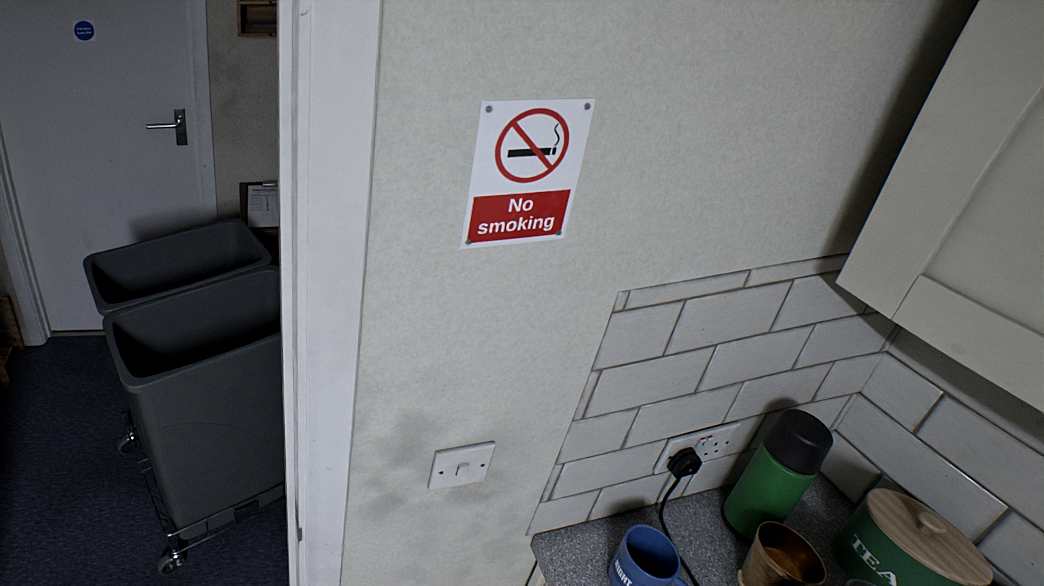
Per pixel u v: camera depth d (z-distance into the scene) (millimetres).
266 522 1678
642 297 642
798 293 709
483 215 549
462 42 475
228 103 2059
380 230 537
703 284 657
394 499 730
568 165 544
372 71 457
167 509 1484
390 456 686
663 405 752
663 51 513
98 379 2193
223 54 1985
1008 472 700
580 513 843
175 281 1765
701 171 583
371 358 605
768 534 756
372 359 606
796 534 735
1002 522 711
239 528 1653
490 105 502
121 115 2081
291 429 707
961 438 740
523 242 573
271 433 1484
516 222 560
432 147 511
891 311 573
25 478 1746
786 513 773
